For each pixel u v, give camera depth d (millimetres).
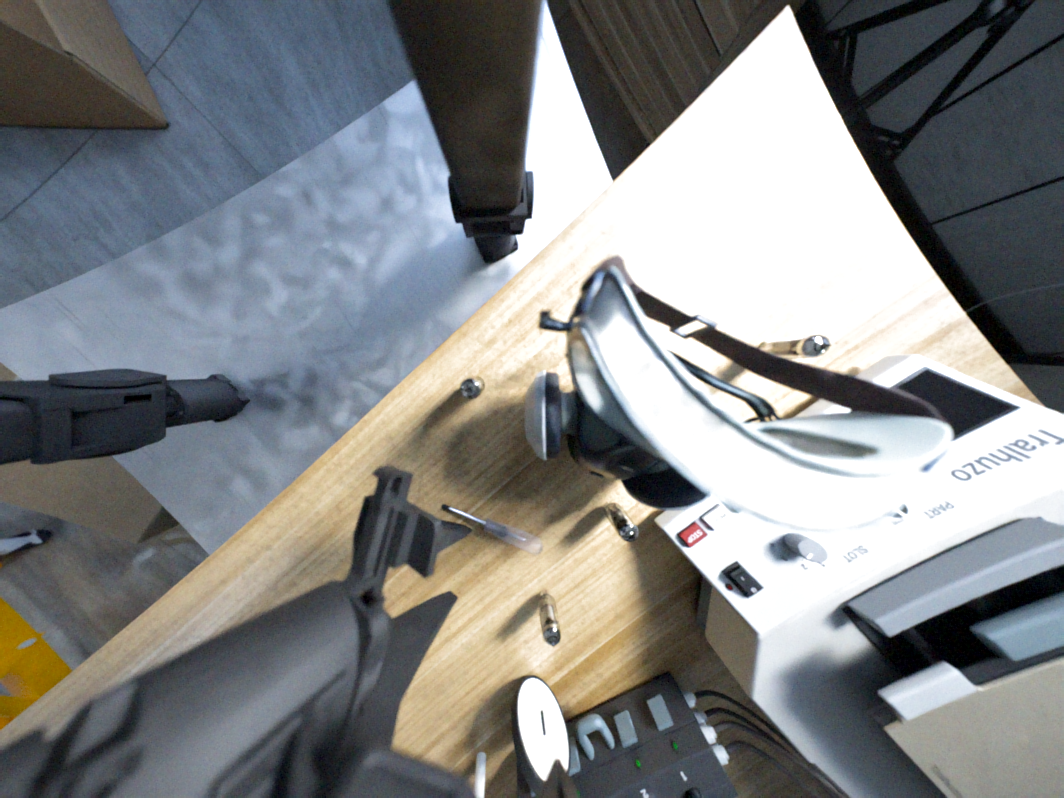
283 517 267
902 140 734
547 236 322
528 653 299
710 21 547
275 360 339
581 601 290
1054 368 901
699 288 239
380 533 127
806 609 213
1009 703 184
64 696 289
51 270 916
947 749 189
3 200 887
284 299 328
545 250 231
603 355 99
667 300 240
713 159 223
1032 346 939
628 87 721
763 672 221
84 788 63
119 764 67
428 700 306
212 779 71
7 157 871
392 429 255
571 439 228
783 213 231
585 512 273
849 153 226
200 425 351
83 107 807
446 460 261
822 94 219
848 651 218
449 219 317
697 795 251
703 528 240
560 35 835
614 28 669
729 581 228
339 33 825
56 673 1080
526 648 298
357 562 121
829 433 131
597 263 234
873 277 241
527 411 179
